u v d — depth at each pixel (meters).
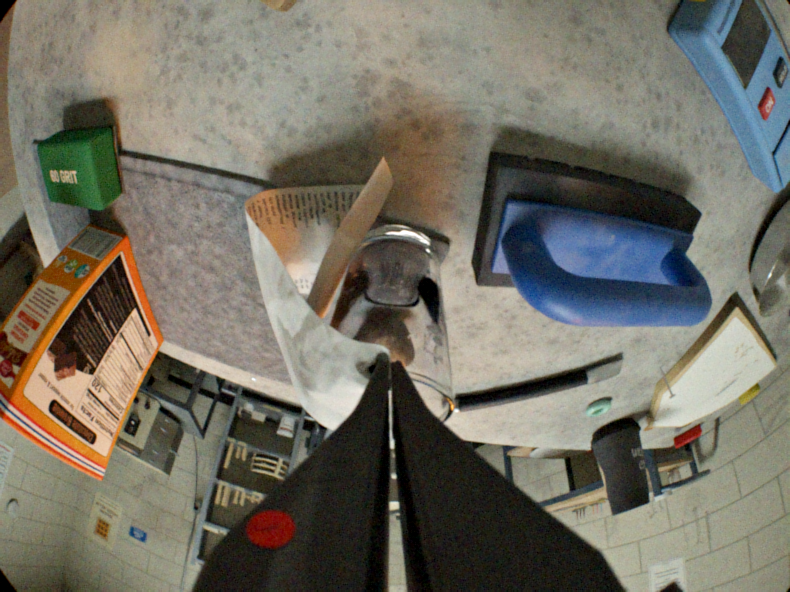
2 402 0.054
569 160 0.142
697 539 0.567
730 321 0.200
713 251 0.165
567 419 0.371
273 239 0.178
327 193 0.161
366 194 0.120
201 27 0.091
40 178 0.127
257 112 0.131
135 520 1.210
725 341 0.224
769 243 0.122
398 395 0.069
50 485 0.711
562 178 0.127
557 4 0.084
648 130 0.119
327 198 0.163
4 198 0.399
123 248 0.177
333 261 0.128
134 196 0.157
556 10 0.086
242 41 0.102
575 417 0.368
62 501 0.787
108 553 0.869
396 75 0.120
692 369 0.263
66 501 0.834
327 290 0.140
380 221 0.173
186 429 1.616
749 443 0.566
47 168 0.100
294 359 0.122
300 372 0.117
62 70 0.073
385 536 0.053
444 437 0.052
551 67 0.108
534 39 0.100
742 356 0.251
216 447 1.979
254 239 0.141
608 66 0.100
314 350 0.104
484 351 0.260
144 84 0.107
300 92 0.125
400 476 0.060
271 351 0.271
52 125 0.101
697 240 0.161
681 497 0.782
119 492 1.273
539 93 0.119
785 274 0.145
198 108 0.125
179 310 0.240
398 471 0.066
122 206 0.161
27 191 0.135
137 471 1.480
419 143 0.144
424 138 0.142
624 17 0.078
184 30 0.090
